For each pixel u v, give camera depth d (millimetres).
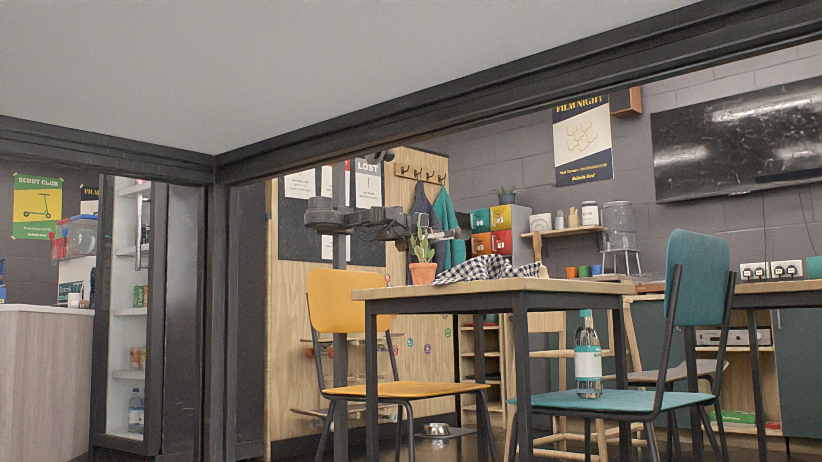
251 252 3540
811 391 3309
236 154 896
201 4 504
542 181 4896
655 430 3854
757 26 488
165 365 3137
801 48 3864
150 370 3085
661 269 4279
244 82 663
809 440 3357
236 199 947
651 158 4383
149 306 3140
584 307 1875
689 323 1597
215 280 910
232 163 916
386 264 4293
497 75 633
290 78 656
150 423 3057
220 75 644
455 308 1783
